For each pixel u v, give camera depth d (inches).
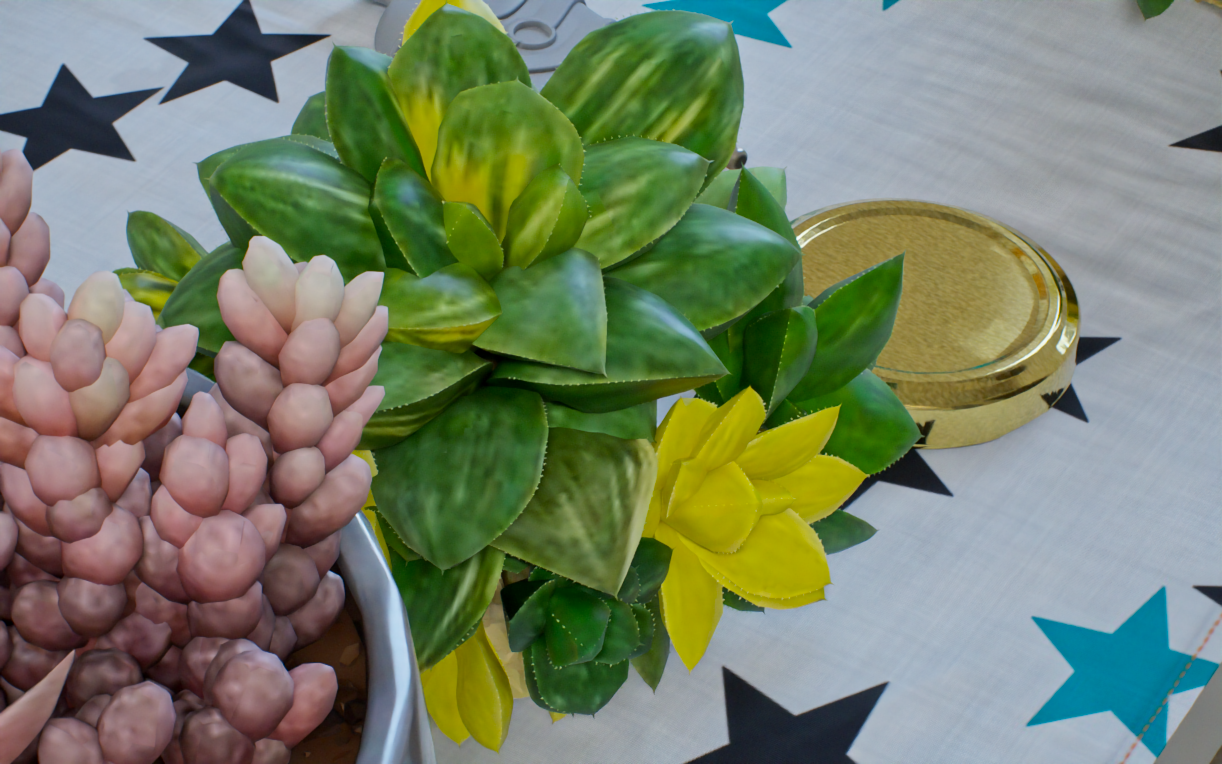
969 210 20.81
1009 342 19.79
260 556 11.50
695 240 16.54
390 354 15.74
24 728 10.88
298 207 15.61
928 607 18.61
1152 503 19.36
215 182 15.57
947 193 21.54
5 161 11.18
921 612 18.58
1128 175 21.79
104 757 11.21
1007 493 19.37
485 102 16.03
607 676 16.94
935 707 18.02
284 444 11.79
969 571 18.85
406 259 15.77
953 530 19.10
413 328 15.72
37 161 21.36
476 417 16.13
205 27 22.59
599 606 16.63
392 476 16.10
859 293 17.76
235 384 11.64
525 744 17.68
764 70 22.50
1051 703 18.08
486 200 16.27
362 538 12.72
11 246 11.32
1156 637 18.51
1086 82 22.58
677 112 16.57
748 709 17.95
